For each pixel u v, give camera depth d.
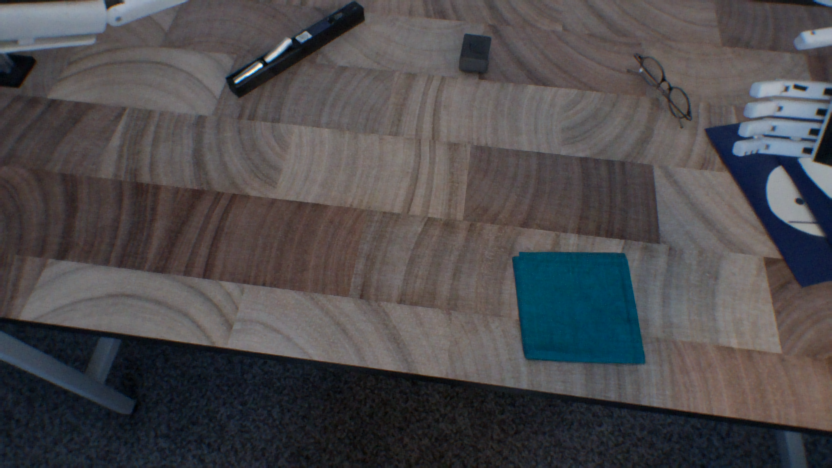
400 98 0.846
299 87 0.856
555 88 0.857
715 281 0.697
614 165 0.785
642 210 0.748
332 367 0.663
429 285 0.692
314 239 0.724
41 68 0.874
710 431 1.345
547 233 0.730
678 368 0.642
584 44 0.906
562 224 0.737
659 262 0.709
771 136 0.800
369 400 1.377
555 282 0.690
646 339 0.659
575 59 0.889
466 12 0.943
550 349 0.642
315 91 0.852
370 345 0.654
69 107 0.834
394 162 0.786
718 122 0.825
